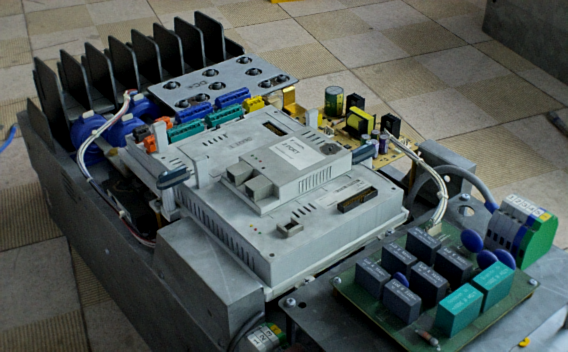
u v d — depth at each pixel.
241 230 0.523
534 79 1.286
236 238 0.524
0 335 0.769
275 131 0.647
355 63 1.355
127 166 0.681
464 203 0.585
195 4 1.642
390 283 0.457
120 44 0.791
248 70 0.827
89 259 0.835
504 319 0.473
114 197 0.666
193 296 0.534
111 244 0.686
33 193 0.998
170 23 1.543
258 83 0.797
